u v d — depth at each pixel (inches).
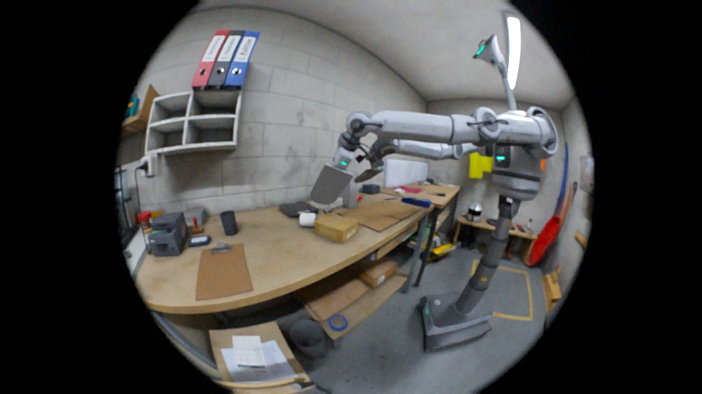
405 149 19.38
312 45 30.07
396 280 41.84
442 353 16.26
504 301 23.41
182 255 8.29
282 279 11.33
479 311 20.48
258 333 13.21
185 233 11.40
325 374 13.87
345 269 47.82
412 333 26.45
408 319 32.10
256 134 27.26
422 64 48.31
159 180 11.09
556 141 5.93
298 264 14.00
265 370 6.08
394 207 35.00
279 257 14.63
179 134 13.78
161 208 11.61
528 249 35.59
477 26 14.20
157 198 10.69
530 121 8.09
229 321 20.24
